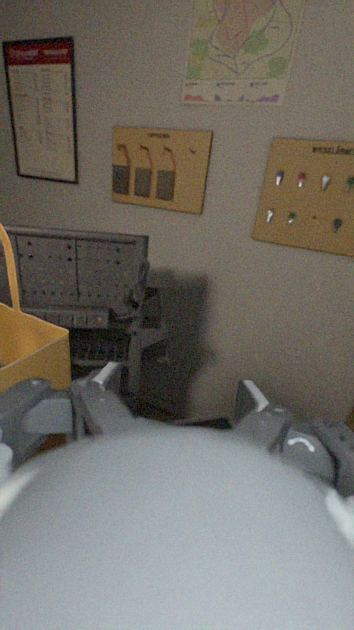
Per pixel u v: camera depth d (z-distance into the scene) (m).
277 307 1.364
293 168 1.130
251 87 1.106
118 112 1.349
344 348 1.304
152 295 1.466
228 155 1.223
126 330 1.083
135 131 1.332
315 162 1.094
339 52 0.974
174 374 1.768
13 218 1.864
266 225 1.244
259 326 1.435
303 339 1.367
